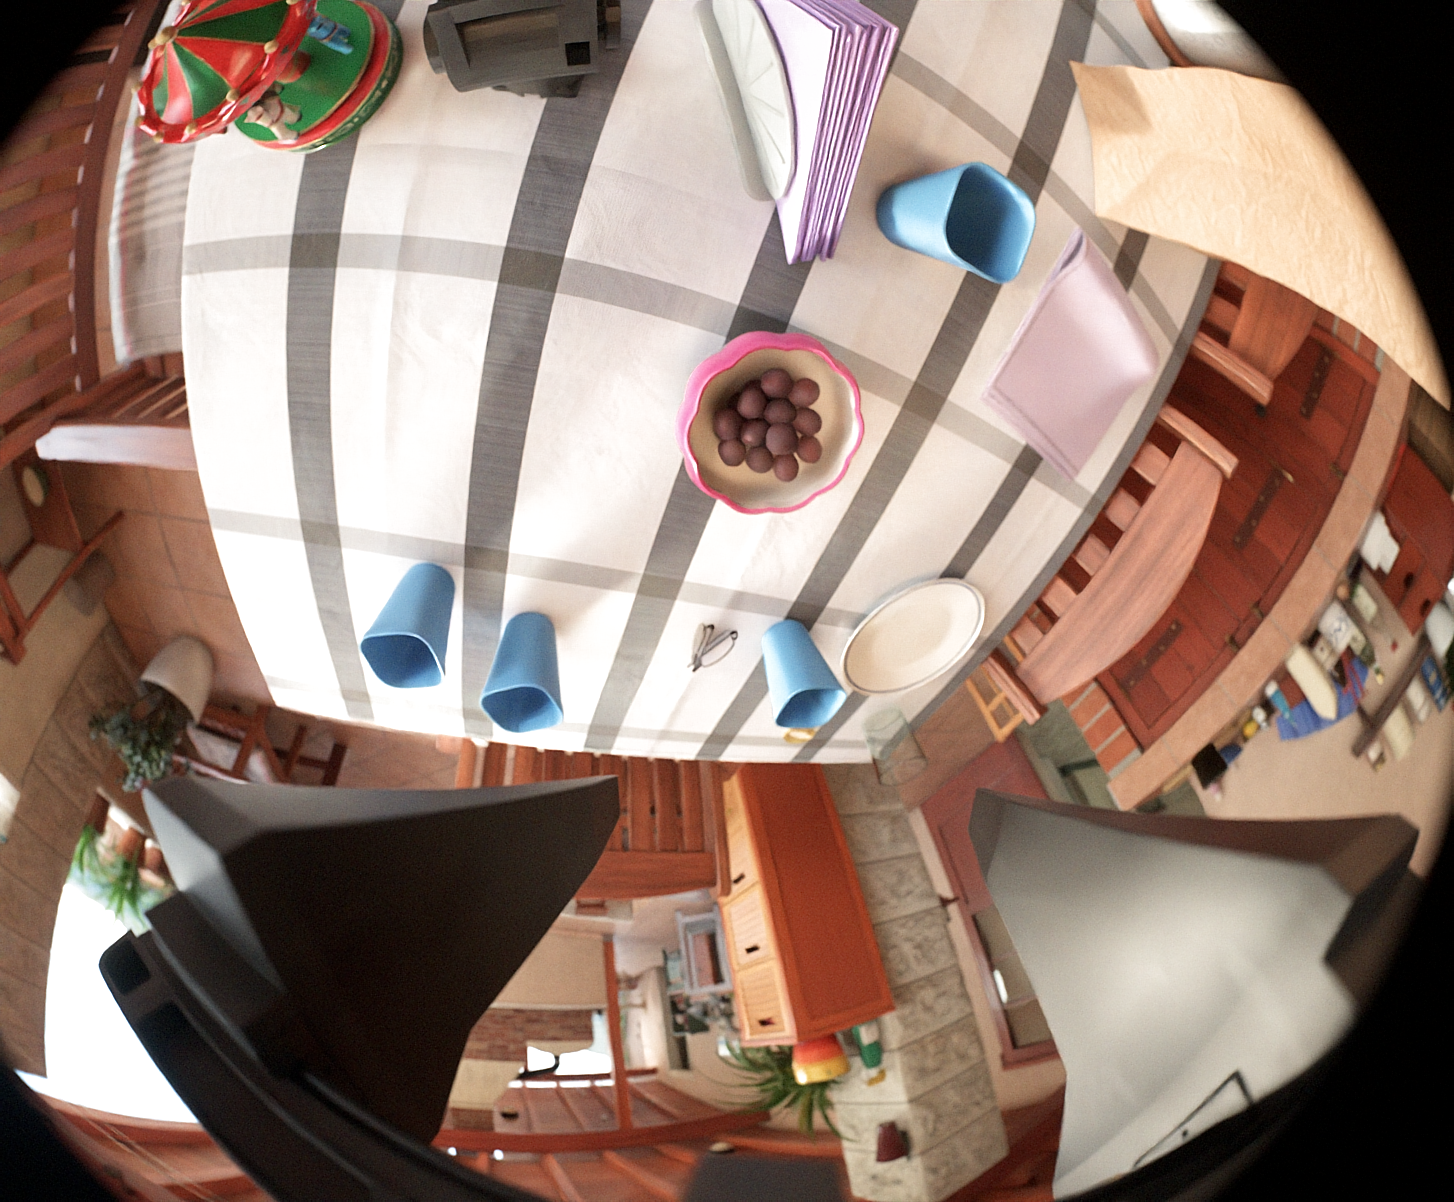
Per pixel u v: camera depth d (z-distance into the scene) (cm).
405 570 40.1
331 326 25.3
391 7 10.4
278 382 26.7
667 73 17.8
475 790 6.8
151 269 31.4
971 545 46.0
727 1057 463.3
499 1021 383.2
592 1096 534.4
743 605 47.8
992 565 48.4
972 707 228.0
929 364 32.6
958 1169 66.2
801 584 46.8
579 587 43.9
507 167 21.0
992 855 6.8
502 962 6.0
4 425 38.8
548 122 19.3
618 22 9.7
